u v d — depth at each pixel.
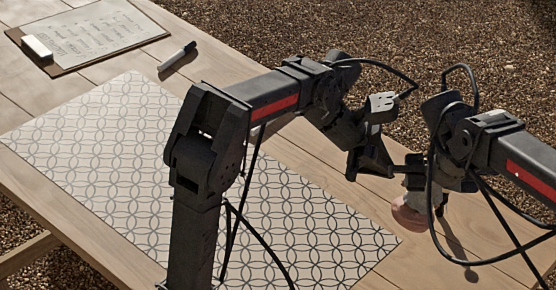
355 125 1.324
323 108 1.274
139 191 1.629
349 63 1.317
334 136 1.327
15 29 2.016
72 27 2.038
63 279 2.434
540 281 1.134
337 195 1.662
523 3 3.841
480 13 3.747
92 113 1.800
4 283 2.122
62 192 1.613
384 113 1.281
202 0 3.663
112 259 1.494
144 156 1.707
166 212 1.590
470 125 1.133
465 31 3.629
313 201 1.642
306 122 1.832
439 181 1.280
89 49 1.972
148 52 1.991
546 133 3.112
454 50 3.498
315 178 1.695
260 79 1.155
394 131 3.068
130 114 1.807
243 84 1.125
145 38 2.025
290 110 1.191
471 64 3.433
